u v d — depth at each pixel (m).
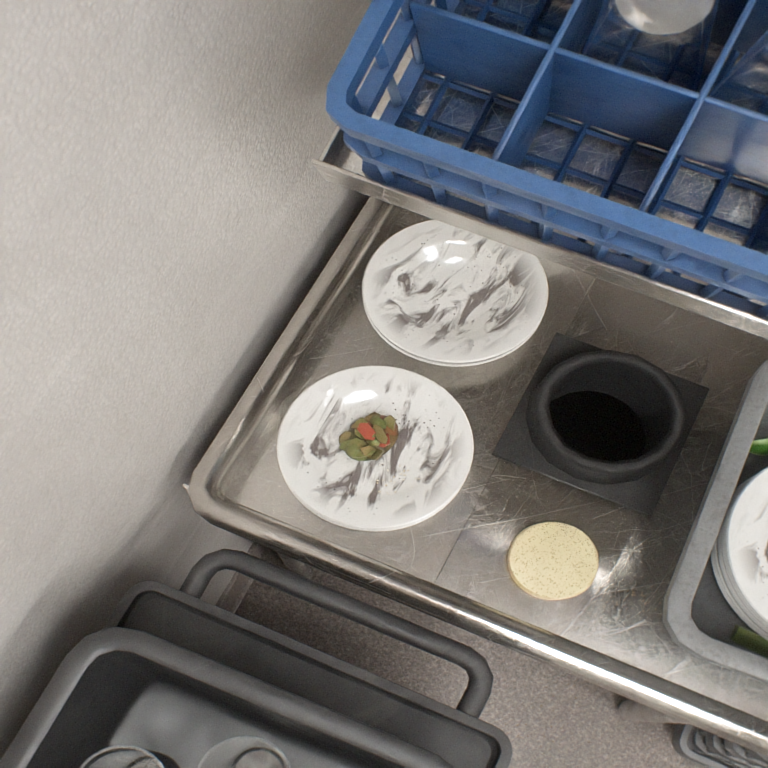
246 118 0.935
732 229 0.749
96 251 0.789
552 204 0.620
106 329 0.876
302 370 1.336
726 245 0.594
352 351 1.346
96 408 0.940
